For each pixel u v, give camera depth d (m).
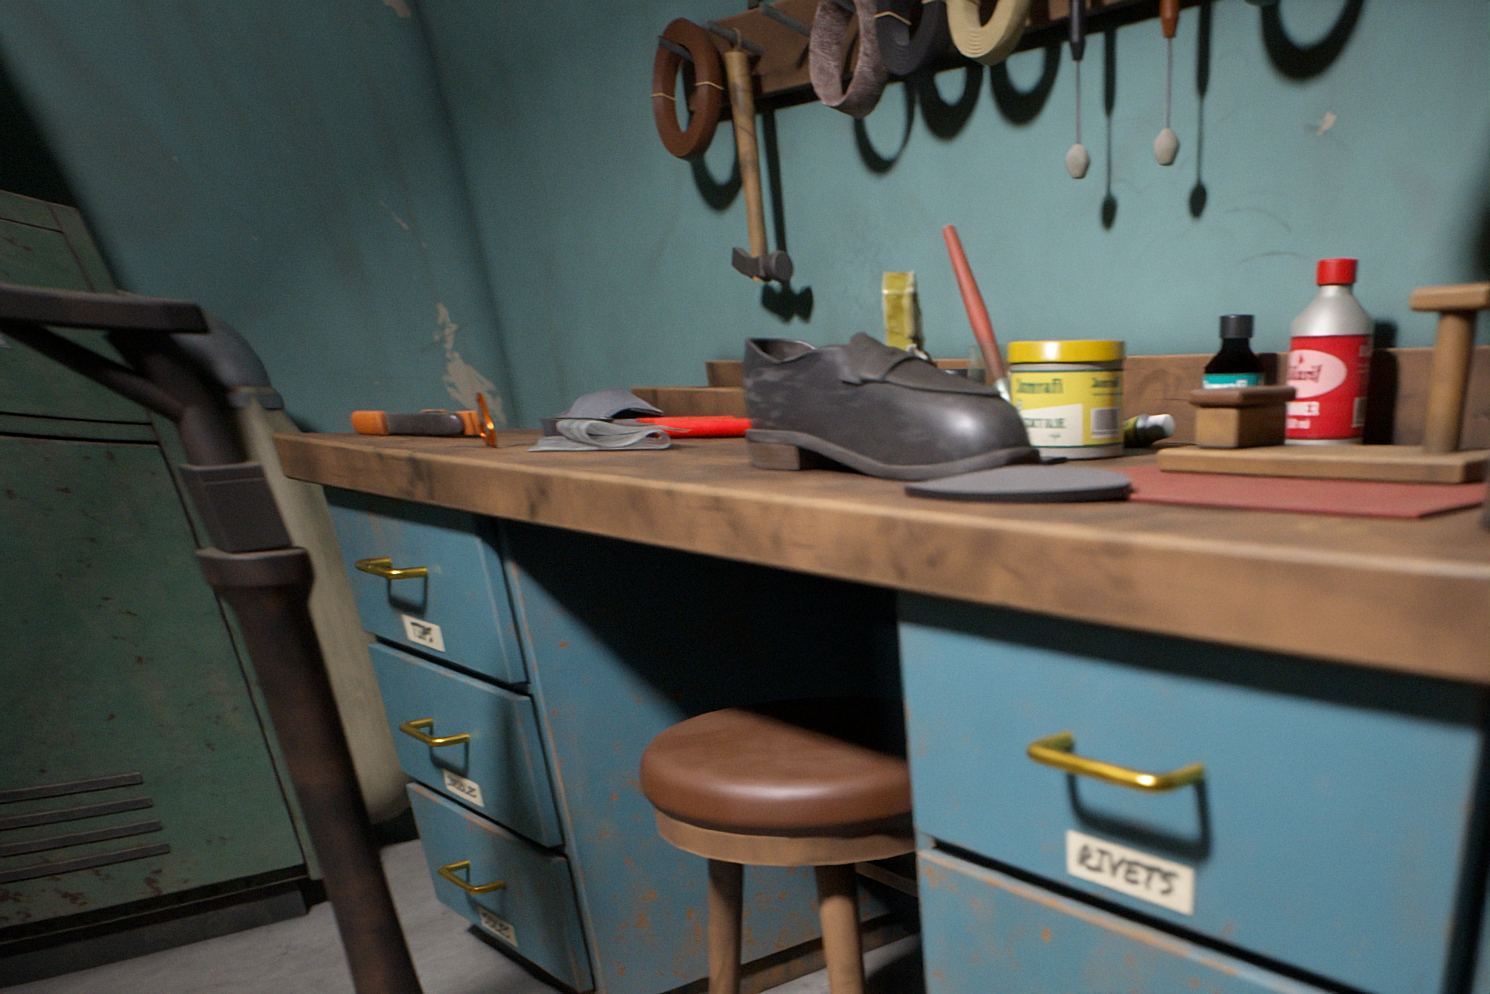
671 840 1.052
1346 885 0.598
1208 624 0.579
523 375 2.116
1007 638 0.709
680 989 1.462
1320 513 0.646
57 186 1.767
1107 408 1.024
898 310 0.995
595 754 1.291
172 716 1.574
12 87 1.737
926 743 0.795
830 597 1.431
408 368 2.056
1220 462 0.826
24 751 1.495
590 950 1.370
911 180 1.367
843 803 0.983
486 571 1.186
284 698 0.954
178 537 1.528
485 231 2.043
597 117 1.730
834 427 0.922
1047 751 0.666
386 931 1.053
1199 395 0.834
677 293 1.735
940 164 1.331
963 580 0.687
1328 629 0.535
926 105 1.320
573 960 1.369
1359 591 0.519
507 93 1.864
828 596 1.429
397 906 1.810
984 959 0.828
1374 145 1.012
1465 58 0.949
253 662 0.947
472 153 1.989
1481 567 0.482
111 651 1.517
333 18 1.900
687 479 0.892
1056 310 1.284
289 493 1.734
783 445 0.952
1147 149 1.154
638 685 1.301
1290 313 1.105
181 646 1.559
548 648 1.225
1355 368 0.993
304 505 1.748
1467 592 0.487
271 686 0.950
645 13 1.589
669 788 1.014
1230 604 0.566
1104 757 0.685
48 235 1.408
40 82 1.748
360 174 1.952
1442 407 0.747
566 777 1.277
